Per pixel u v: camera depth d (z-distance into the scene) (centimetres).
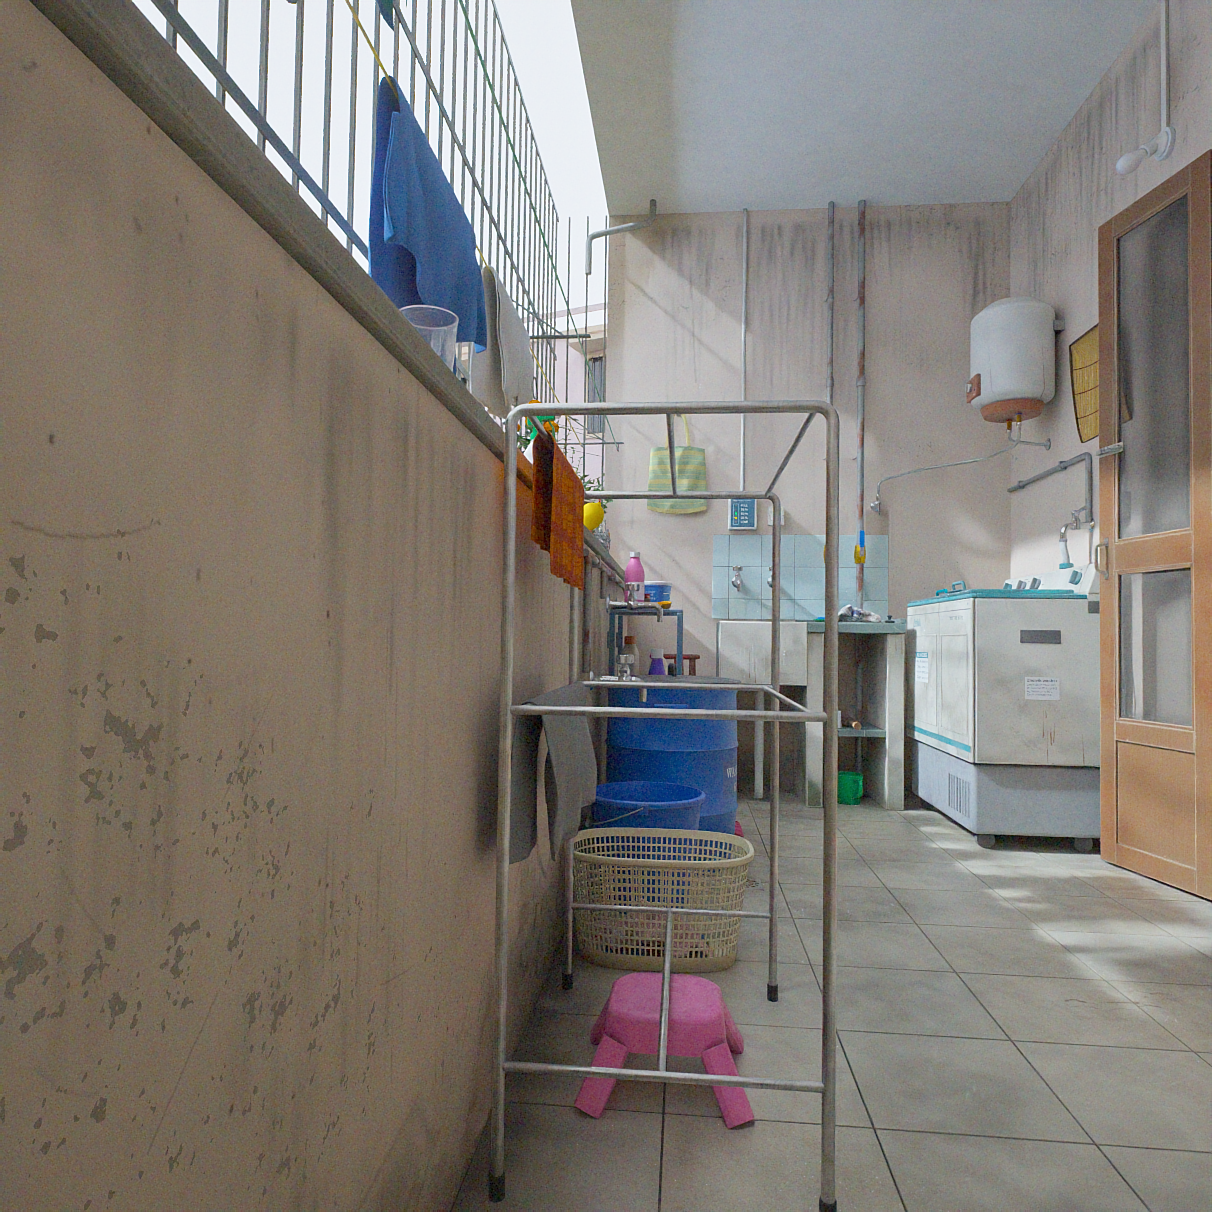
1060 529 328.1
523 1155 110.5
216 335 48.1
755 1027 148.2
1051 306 338.7
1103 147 297.6
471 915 108.1
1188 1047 143.5
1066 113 319.8
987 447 380.8
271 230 53.8
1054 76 299.2
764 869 251.3
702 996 130.9
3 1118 33.6
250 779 52.5
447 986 97.4
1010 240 382.8
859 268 383.8
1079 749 274.0
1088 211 308.2
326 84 147.1
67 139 36.4
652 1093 126.1
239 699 51.0
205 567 47.3
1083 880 244.7
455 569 98.6
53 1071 36.2
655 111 322.4
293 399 57.6
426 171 148.5
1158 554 243.9
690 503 390.2
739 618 389.0
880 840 290.8
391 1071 78.8
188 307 45.4
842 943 190.4
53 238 35.7
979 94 309.6
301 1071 60.0
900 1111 122.3
